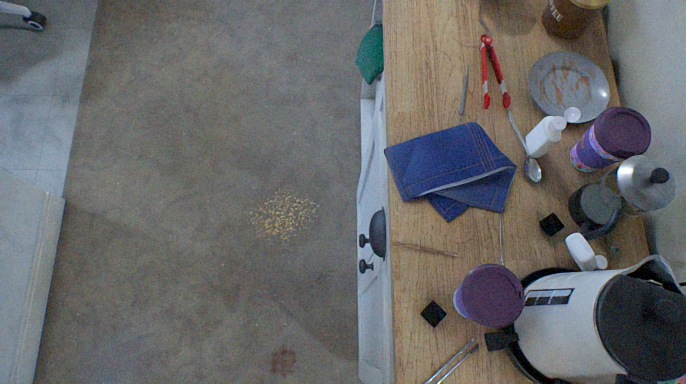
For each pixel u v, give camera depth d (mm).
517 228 755
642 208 625
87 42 1862
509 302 608
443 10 876
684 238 703
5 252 1380
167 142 1746
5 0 1909
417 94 822
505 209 764
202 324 1558
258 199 1691
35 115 1763
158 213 1665
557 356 588
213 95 1809
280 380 1514
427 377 684
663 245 746
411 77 831
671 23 733
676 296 510
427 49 849
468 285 611
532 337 630
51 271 1588
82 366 1509
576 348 545
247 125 1776
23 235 1462
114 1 1923
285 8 1937
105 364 1513
